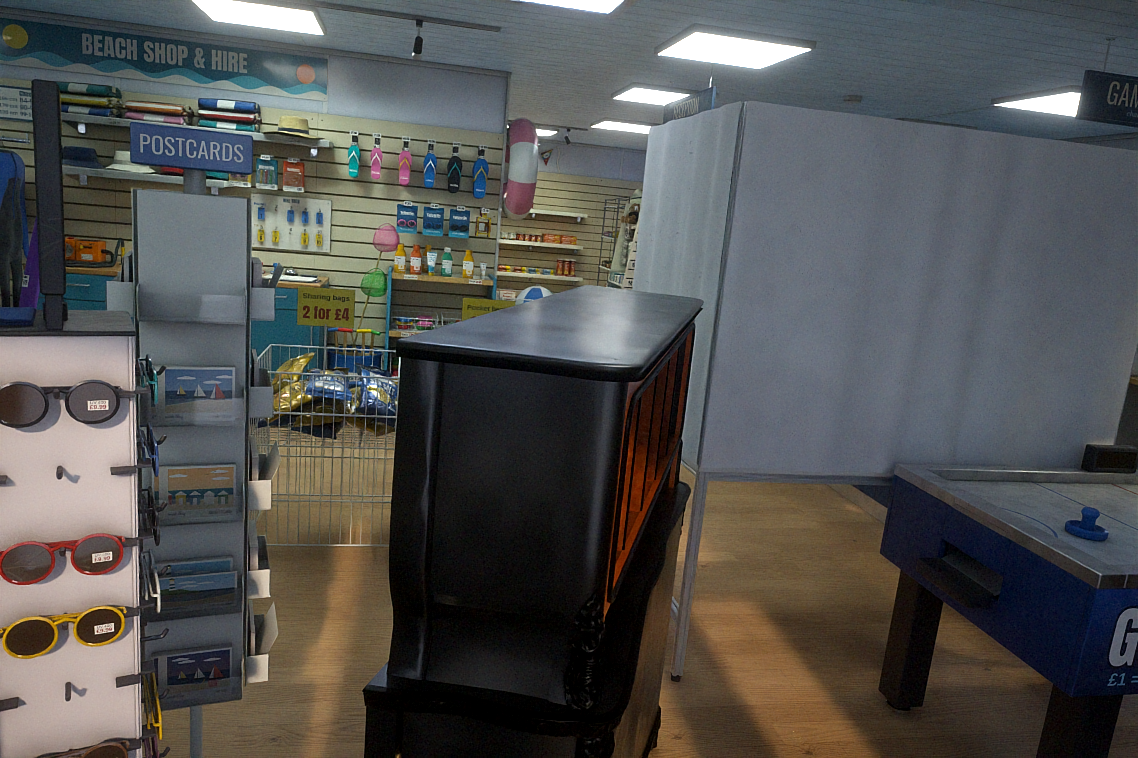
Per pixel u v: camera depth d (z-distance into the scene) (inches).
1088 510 80.83
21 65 187.04
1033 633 74.82
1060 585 72.08
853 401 97.27
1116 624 69.60
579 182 400.37
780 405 95.67
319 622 108.47
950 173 92.97
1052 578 72.99
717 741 91.18
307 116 200.94
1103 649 69.93
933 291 96.05
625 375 39.91
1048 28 123.40
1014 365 100.04
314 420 123.37
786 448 96.78
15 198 182.44
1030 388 101.70
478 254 216.61
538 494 41.59
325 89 200.87
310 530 137.48
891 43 141.66
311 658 99.97
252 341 188.53
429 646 45.04
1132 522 86.89
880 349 96.67
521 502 41.81
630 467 50.36
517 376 40.84
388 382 124.11
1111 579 68.40
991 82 166.32
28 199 193.27
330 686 94.67
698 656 108.80
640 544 66.62
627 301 70.13
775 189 89.66
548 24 151.46
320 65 199.47
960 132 92.18
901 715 99.54
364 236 209.83
